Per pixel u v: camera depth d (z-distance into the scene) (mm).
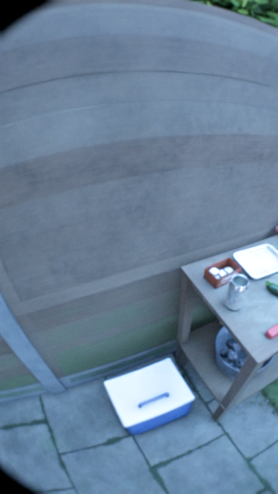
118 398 1017
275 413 1192
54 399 1177
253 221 1169
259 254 1092
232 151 878
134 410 977
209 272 919
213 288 925
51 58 428
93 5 372
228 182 957
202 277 968
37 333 913
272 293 913
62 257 792
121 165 717
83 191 705
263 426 1131
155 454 998
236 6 822
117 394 1033
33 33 352
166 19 483
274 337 757
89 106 567
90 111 575
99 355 1195
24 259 718
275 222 1265
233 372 1076
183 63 600
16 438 897
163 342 1402
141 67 559
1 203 582
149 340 1322
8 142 503
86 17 391
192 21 513
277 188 1120
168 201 878
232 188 985
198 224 1010
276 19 911
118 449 999
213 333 1346
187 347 1270
